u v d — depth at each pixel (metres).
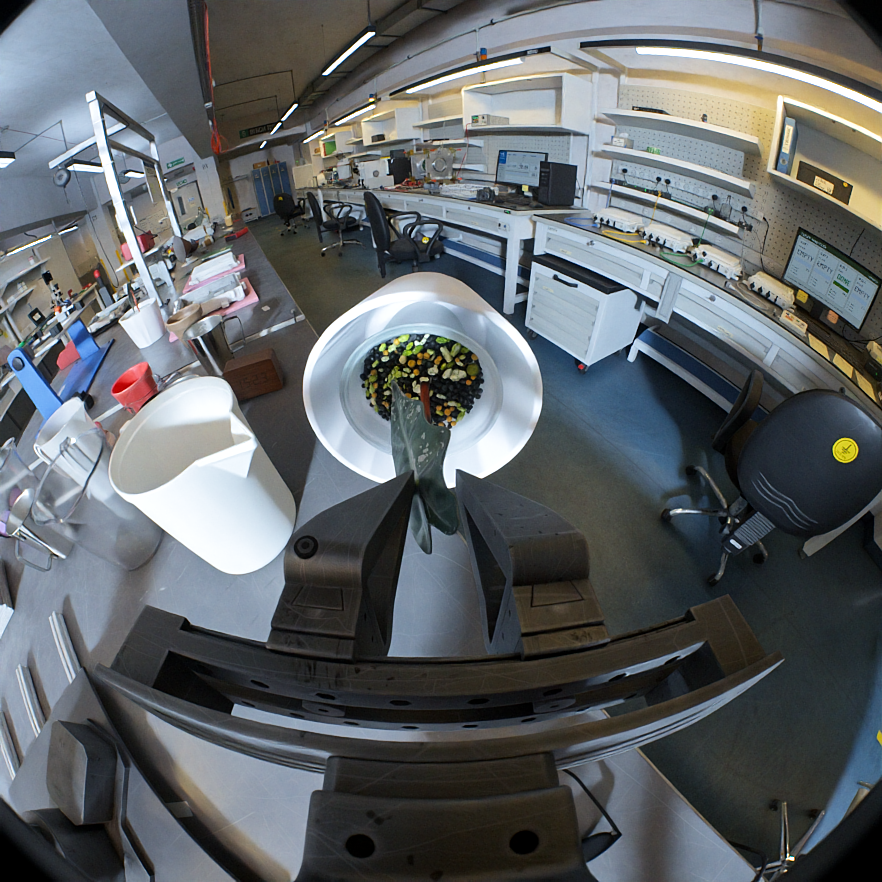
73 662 0.193
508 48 1.550
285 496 0.369
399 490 0.112
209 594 0.312
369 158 4.331
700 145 1.068
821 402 0.428
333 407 0.238
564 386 1.846
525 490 1.382
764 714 0.526
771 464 0.619
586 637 0.055
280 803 0.156
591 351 1.740
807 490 0.520
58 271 2.584
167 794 0.126
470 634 0.291
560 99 1.607
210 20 0.869
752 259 1.174
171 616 0.054
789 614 0.766
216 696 0.056
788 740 0.392
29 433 0.557
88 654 0.216
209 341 0.542
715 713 0.616
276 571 0.340
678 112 1.030
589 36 1.058
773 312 0.861
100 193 3.583
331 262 3.721
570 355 2.065
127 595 0.292
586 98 1.400
